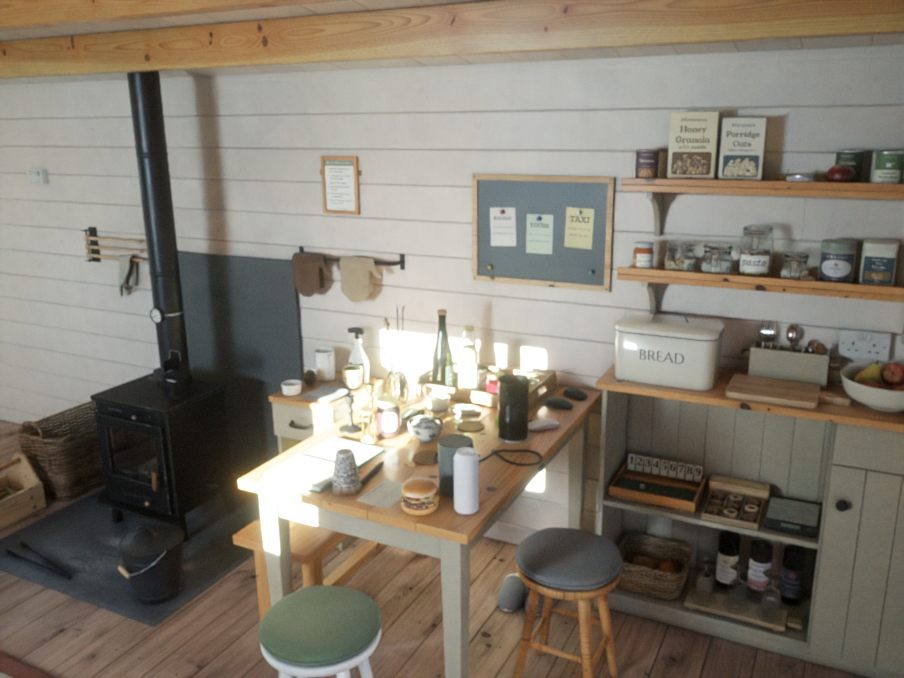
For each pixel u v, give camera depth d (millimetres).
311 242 3506
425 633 2821
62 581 3156
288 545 2427
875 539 2412
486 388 3033
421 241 3254
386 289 3386
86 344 4363
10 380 4761
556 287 3018
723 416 2850
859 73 2420
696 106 2653
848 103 2452
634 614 2907
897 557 2396
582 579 2272
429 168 3157
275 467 2411
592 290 2956
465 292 3221
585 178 2867
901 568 2398
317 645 1996
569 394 2970
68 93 3965
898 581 2411
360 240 3387
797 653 2662
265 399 3818
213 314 3839
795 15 1847
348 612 2126
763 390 2524
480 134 3025
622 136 2787
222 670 2644
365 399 3397
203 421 3470
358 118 3249
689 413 2904
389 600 3015
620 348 2674
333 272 3492
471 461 2067
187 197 3773
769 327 2695
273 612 2132
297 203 3491
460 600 2119
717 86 2609
